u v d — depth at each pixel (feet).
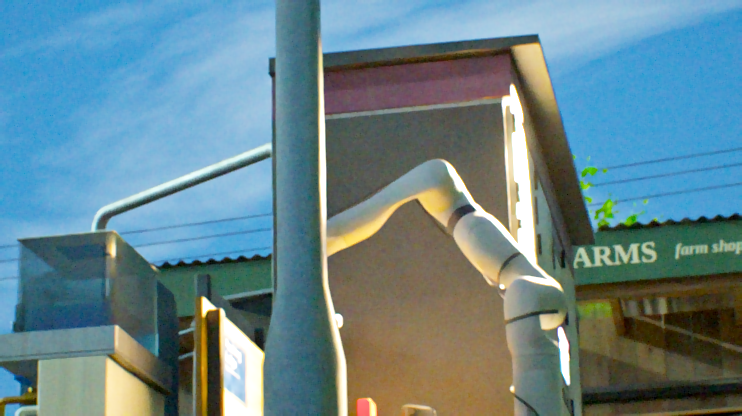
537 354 11.363
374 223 12.626
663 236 28.005
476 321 14.617
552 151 17.581
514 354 11.455
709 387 30.694
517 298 11.505
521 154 15.500
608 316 47.243
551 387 11.308
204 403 12.392
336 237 12.675
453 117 15.194
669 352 31.356
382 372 14.639
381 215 12.593
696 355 31.248
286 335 10.700
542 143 17.366
